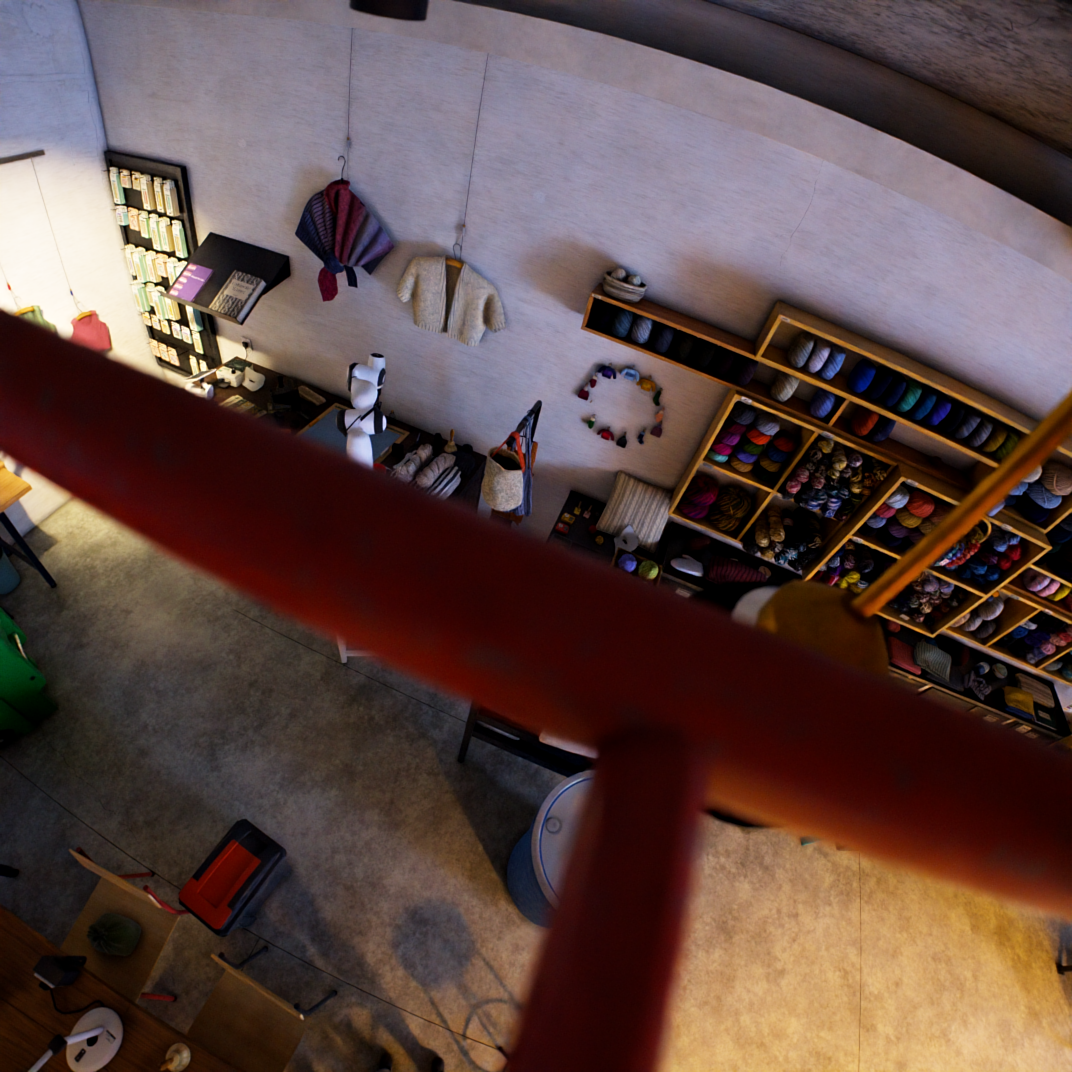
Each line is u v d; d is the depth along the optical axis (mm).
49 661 2562
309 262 2702
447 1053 1919
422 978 2108
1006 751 108
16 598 2730
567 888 88
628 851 88
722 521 2767
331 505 114
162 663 2774
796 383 2205
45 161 2221
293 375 3326
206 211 2660
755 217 1928
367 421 2138
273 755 2621
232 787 2453
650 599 117
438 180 2208
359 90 2019
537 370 2727
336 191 2293
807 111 1422
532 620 108
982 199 1401
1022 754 109
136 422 116
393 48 1867
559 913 85
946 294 1862
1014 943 2695
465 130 2029
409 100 2000
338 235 2427
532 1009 74
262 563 112
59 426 116
